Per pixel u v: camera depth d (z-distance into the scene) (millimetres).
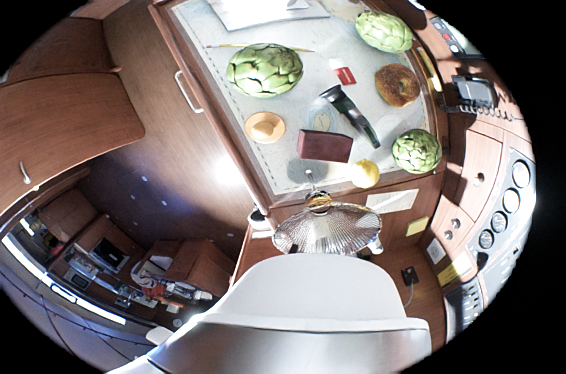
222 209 1535
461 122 137
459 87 78
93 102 677
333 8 92
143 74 856
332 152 235
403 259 386
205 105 242
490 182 93
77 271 1422
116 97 861
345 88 211
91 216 1955
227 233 1751
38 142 358
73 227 1574
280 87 168
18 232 704
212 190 1416
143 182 1497
